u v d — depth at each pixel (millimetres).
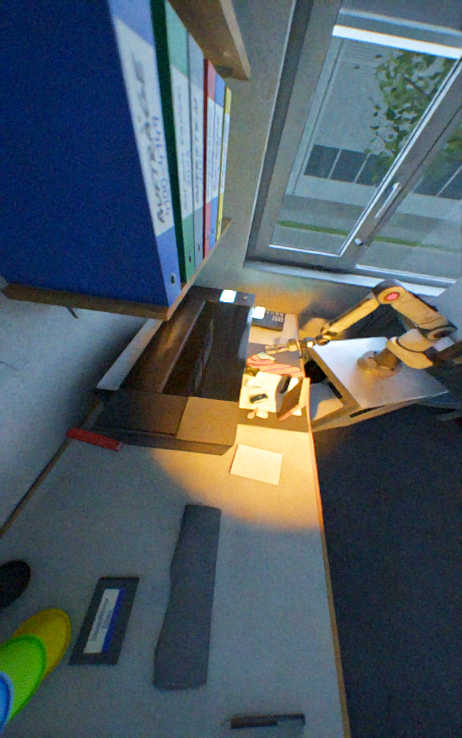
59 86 159
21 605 388
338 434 1456
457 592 961
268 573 456
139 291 335
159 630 387
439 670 801
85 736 312
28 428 474
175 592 417
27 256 301
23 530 458
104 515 492
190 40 227
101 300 355
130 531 478
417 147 752
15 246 288
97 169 201
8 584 369
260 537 497
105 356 704
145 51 164
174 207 309
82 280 329
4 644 320
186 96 248
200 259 499
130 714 328
